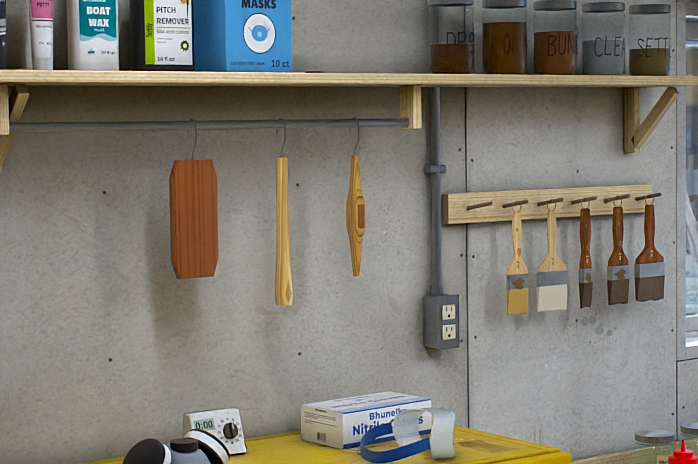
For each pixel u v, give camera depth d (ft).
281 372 9.856
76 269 9.018
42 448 8.946
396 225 10.326
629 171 11.536
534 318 11.062
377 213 10.233
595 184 11.344
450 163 10.565
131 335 9.239
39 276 8.889
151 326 9.313
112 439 9.198
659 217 11.737
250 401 9.734
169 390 9.402
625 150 11.463
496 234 10.826
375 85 9.844
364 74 9.434
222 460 8.370
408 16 10.308
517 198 10.826
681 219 11.873
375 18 10.156
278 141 9.769
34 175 8.845
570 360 11.277
